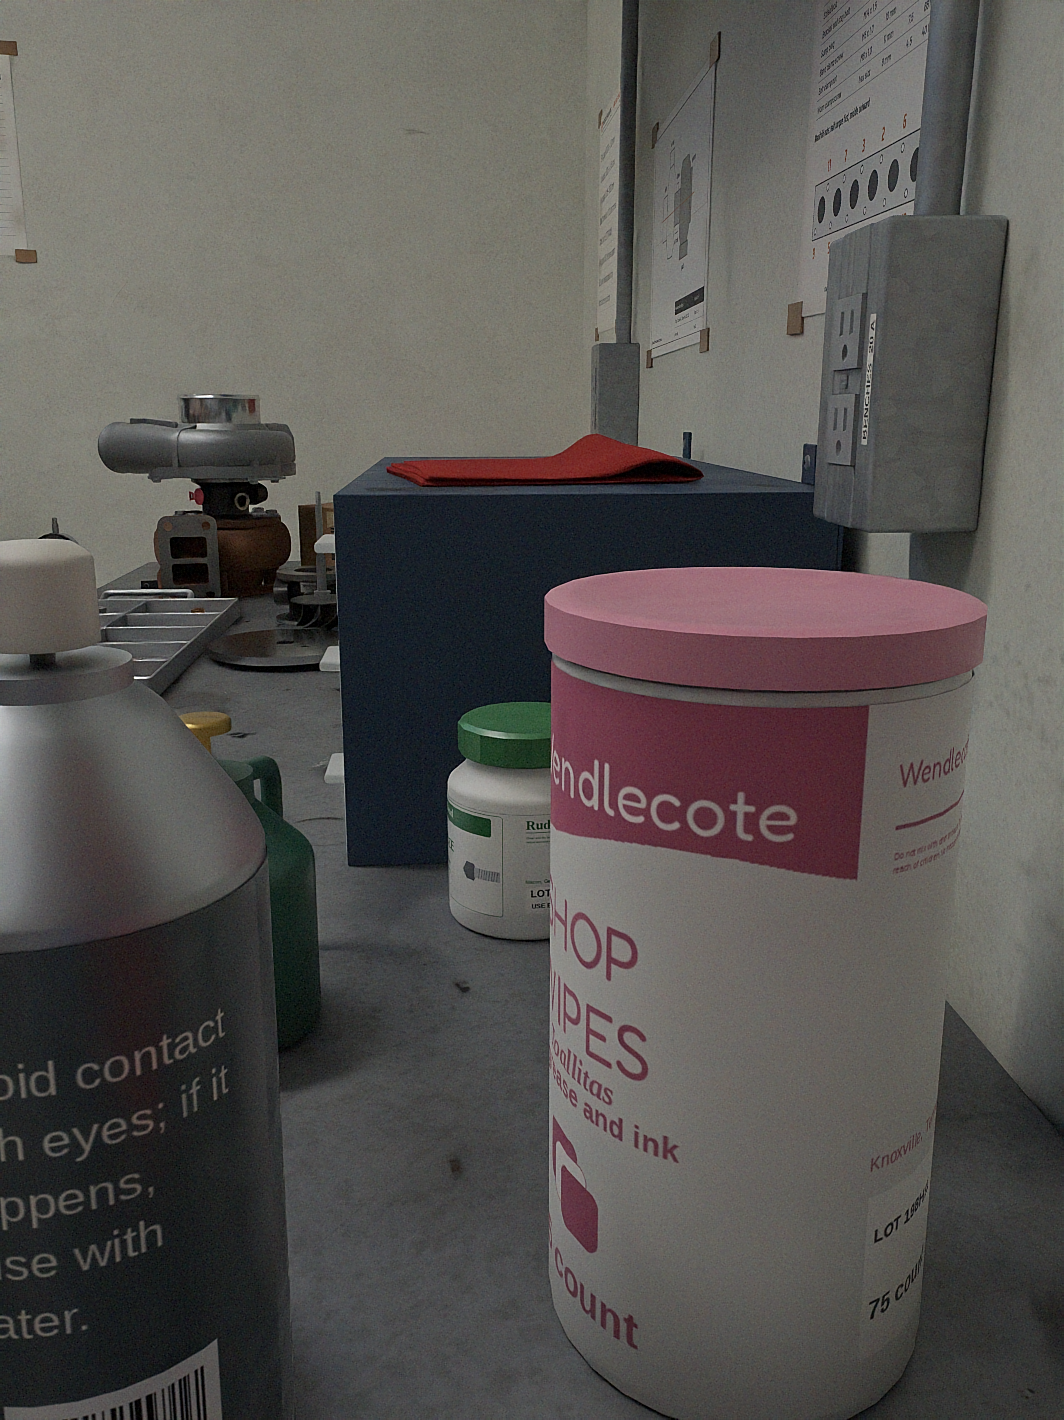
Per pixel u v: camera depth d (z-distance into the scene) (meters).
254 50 1.762
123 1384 0.189
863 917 0.258
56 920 0.169
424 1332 0.319
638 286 1.336
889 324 0.462
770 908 0.254
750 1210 0.272
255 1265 0.205
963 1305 0.329
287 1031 0.455
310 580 1.339
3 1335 0.183
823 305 0.676
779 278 0.770
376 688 0.617
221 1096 0.192
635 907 0.266
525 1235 0.356
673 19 1.115
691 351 1.050
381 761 0.627
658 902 0.262
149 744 0.186
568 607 0.270
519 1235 0.356
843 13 0.639
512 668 0.619
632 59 1.285
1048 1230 0.359
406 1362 0.309
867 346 0.478
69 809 0.175
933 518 0.482
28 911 0.169
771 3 0.784
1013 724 0.457
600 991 0.279
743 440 0.868
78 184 1.791
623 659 0.254
